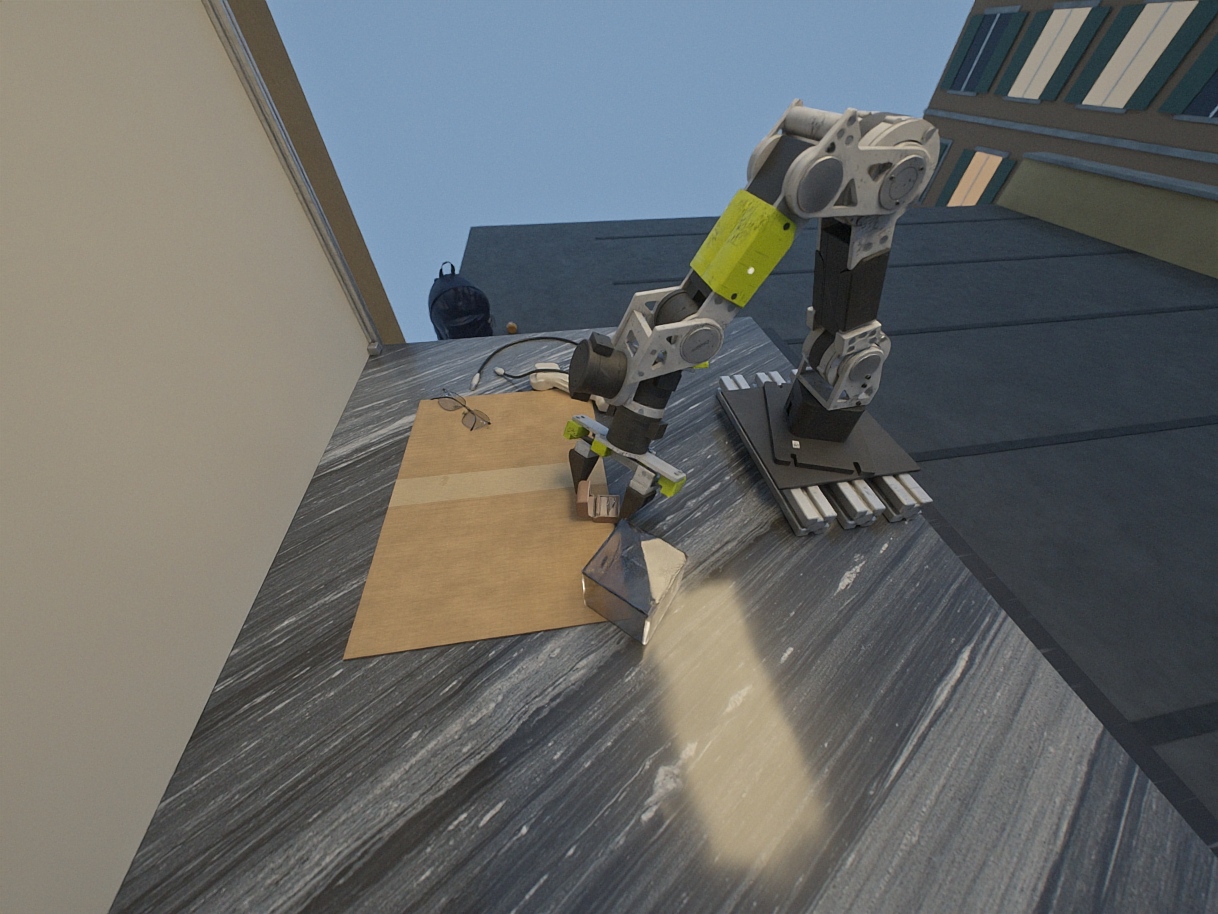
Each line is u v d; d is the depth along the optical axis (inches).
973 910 11.27
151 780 12.55
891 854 12.04
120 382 12.98
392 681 15.20
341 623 16.70
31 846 9.77
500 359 30.76
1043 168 162.97
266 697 14.79
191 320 15.83
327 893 11.40
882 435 22.42
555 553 18.92
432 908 11.22
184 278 15.73
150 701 12.78
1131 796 13.03
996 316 105.06
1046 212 163.59
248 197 19.78
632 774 13.31
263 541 18.21
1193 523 59.45
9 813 9.47
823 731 14.20
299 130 45.48
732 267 13.53
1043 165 162.86
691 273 15.70
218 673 15.24
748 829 12.40
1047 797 12.99
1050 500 62.27
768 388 24.84
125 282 13.49
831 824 12.50
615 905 11.28
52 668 10.53
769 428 22.60
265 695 14.84
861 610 17.26
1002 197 178.40
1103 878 11.73
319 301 24.95
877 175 12.39
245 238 19.26
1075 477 65.67
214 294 17.07
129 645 12.37
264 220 20.75
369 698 14.80
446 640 16.12
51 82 12.02
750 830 12.39
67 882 10.34
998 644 16.32
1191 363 89.98
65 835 10.41
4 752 9.50
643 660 15.79
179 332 15.25
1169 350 93.81
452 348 31.81
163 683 13.23
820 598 17.62
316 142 48.83
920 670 15.61
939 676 15.47
